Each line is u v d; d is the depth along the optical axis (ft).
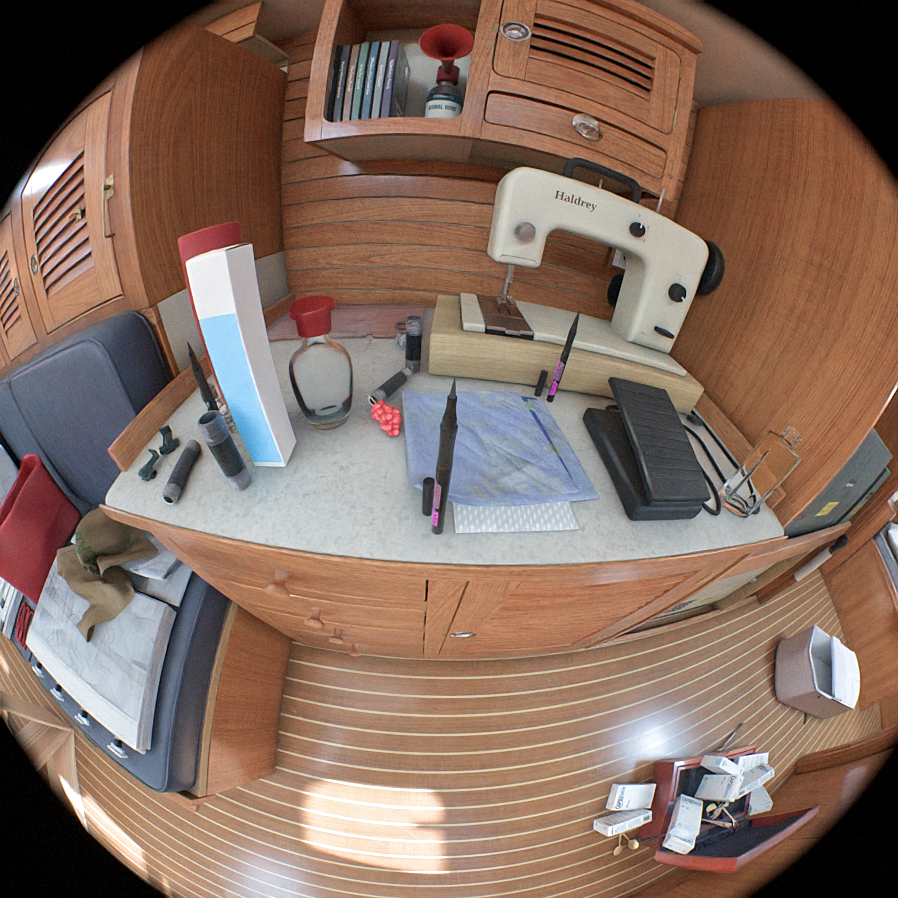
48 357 0.425
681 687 2.161
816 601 2.666
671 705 2.026
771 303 0.853
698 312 1.439
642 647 2.565
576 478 0.900
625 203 0.829
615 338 1.344
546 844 1.080
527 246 1.020
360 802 1.332
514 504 0.788
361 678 2.196
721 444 1.206
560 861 0.904
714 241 1.128
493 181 1.435
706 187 0.996
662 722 1.901
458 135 0.823
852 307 0.368
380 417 0.989
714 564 1.043
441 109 0.905
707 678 2.181
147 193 0.404
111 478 0.999
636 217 0.862
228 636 1.366
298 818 1.058
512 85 0.601
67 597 0.663
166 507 0.618
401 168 1.345
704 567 1.048
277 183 1.239
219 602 1.346
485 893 0.667
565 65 0.471
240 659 1.431
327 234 1.643
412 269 1.907
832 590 2.656
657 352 1.349
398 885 0.698
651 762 1.587
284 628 1.762
